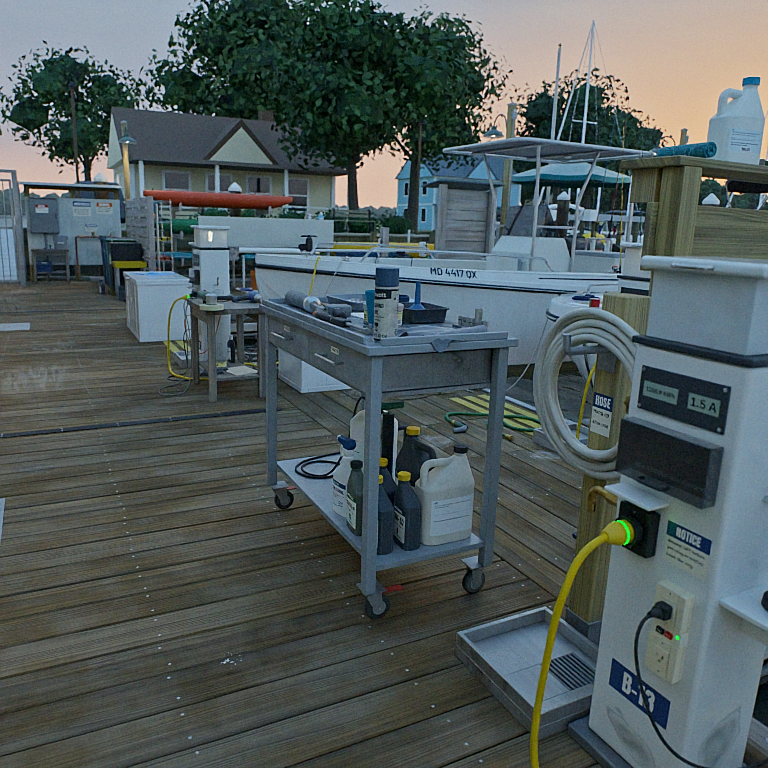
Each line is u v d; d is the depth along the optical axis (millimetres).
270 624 1989
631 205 11997
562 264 7738
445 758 1501
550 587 2246
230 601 2102
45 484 2965
